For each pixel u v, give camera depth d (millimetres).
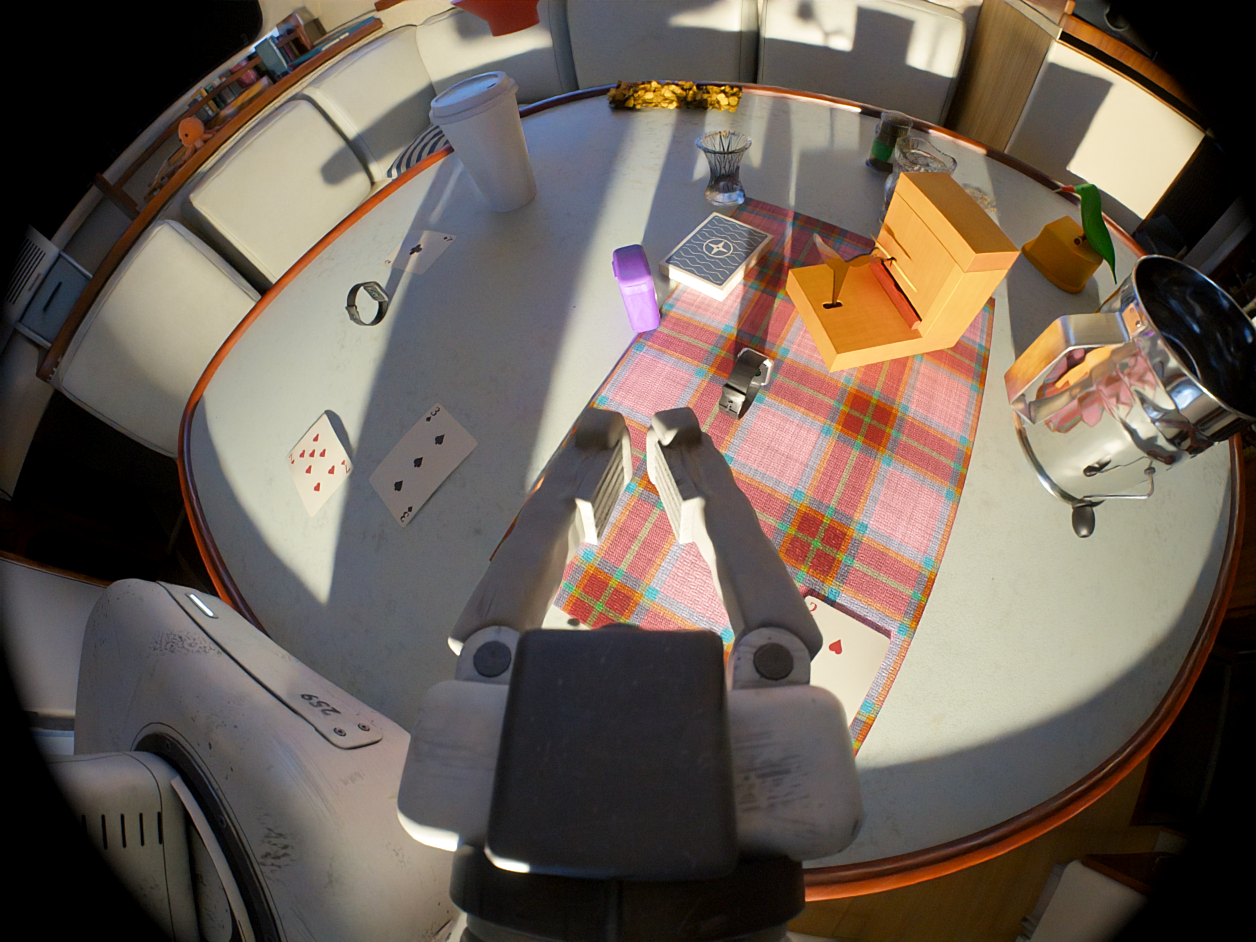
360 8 903
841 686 221
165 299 561
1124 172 309
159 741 80
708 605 251
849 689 220
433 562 283
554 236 387
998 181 368
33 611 318
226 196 636
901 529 250
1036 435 238
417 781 59
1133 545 211
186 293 600
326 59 761
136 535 1113
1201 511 200
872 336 276
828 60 641
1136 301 133
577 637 61
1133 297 135
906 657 223
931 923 551
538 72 877
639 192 398
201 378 409
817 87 709
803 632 95
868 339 275
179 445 370
